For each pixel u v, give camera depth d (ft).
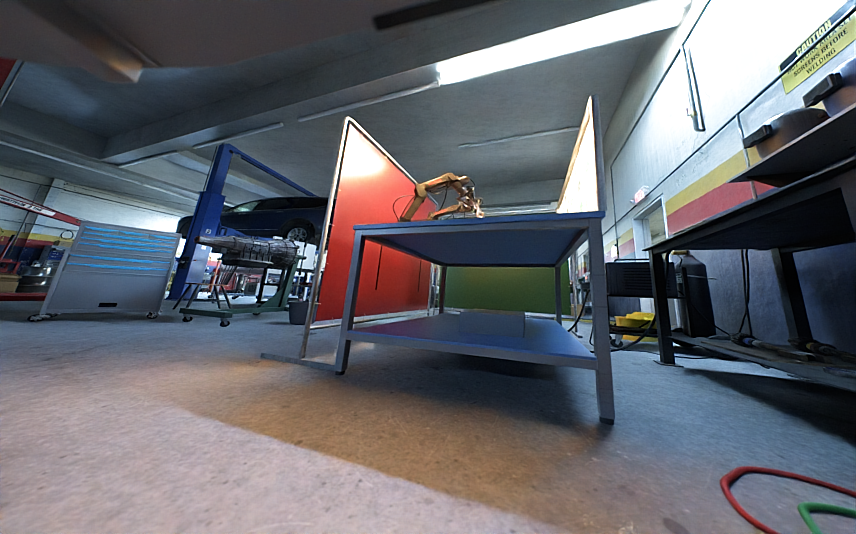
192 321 7.498
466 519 1.292
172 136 16.366
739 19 5.924
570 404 2.756
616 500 1.457
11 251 21.012
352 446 1.852
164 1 0.611
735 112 6.060
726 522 1.341
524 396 2.923
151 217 28.740
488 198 25.581
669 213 9.018
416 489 1.474
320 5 0.605
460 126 16.835
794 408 2.913
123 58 0.729
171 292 16.131
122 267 7.379
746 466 1.772
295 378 3.182
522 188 24.631
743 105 5.830
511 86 13.452
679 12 7.856
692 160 7.701
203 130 15.261
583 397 2.969
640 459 1.846
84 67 0.714
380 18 0.622
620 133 13.963
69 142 18.334
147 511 1.259
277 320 8.526
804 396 3.328
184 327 6.442
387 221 6.120
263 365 3.646
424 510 1.334
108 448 1.715
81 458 1.609
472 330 3.727
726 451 1.994
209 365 3.542
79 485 1.399
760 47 5.386
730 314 6.259
